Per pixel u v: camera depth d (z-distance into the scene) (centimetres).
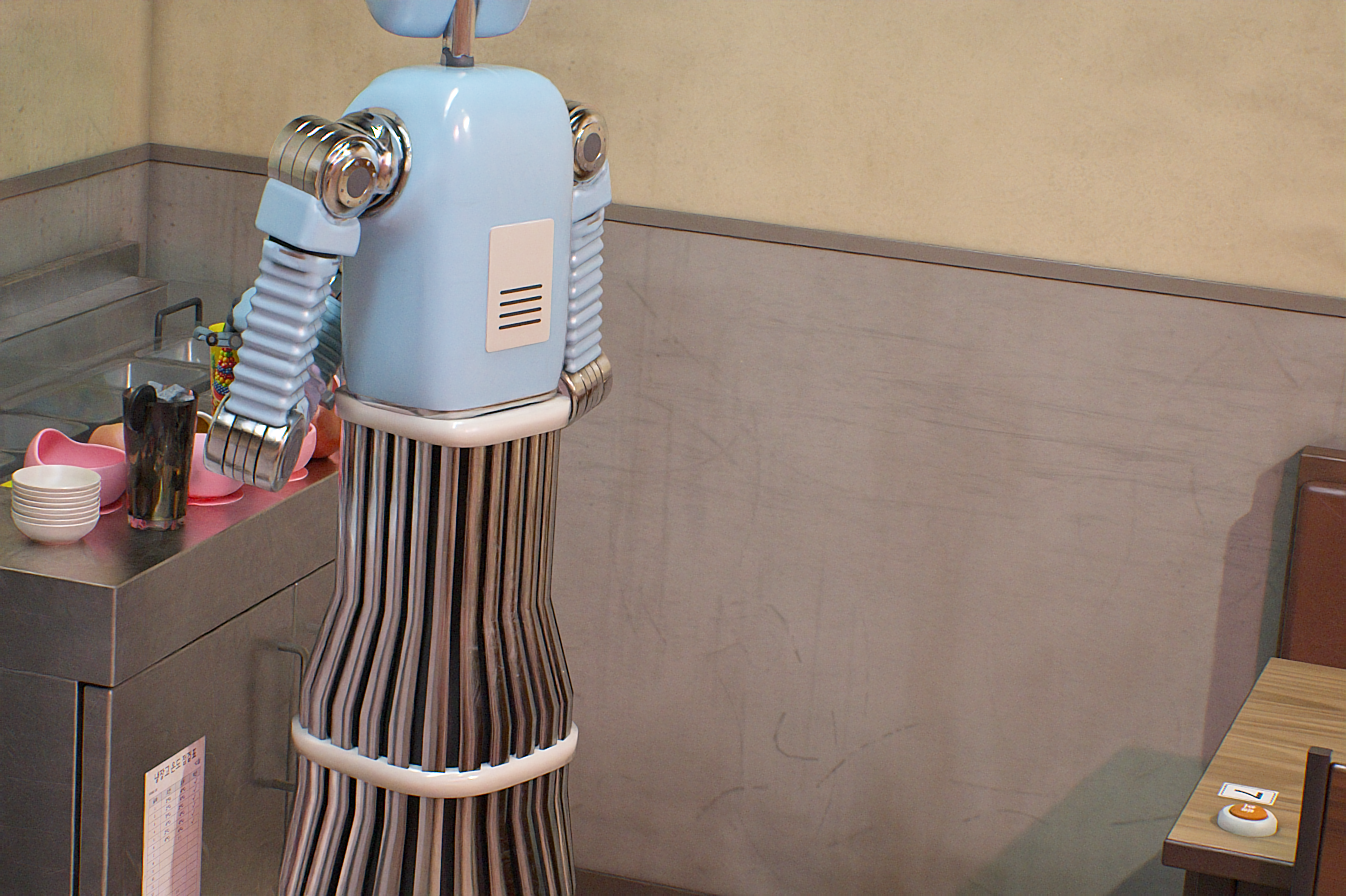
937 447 442.8
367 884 355.3
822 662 455.5
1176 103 421.8
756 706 460.4
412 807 353.0
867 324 442.4
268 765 389.5
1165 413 431.0
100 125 459.1
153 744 358.0
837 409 446.6
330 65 461.5
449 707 350.5
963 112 431.7
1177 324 427.8
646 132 447.5
